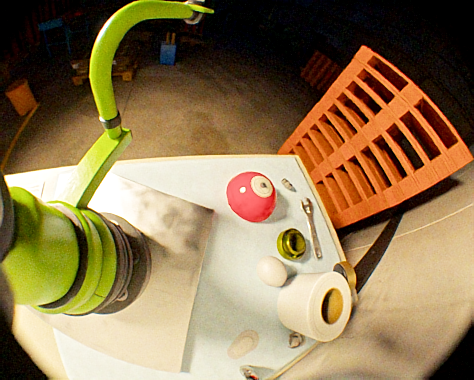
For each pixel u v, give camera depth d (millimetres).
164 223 289
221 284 282
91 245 100
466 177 517
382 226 1136
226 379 168
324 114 1331
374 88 1082
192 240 294
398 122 726
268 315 273
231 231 351
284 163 549
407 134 681
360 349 181
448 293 127
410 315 173
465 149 333
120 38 97
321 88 5803
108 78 117
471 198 306
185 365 166
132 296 169
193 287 247
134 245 210
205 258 299
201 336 211
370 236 1077
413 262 361
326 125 1418
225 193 397
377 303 306
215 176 412
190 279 253
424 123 555
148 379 124
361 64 849
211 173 412
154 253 253
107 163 172
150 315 191
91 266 91
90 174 148
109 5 2423
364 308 323
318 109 1353
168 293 225
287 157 575
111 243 135
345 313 225
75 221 100
